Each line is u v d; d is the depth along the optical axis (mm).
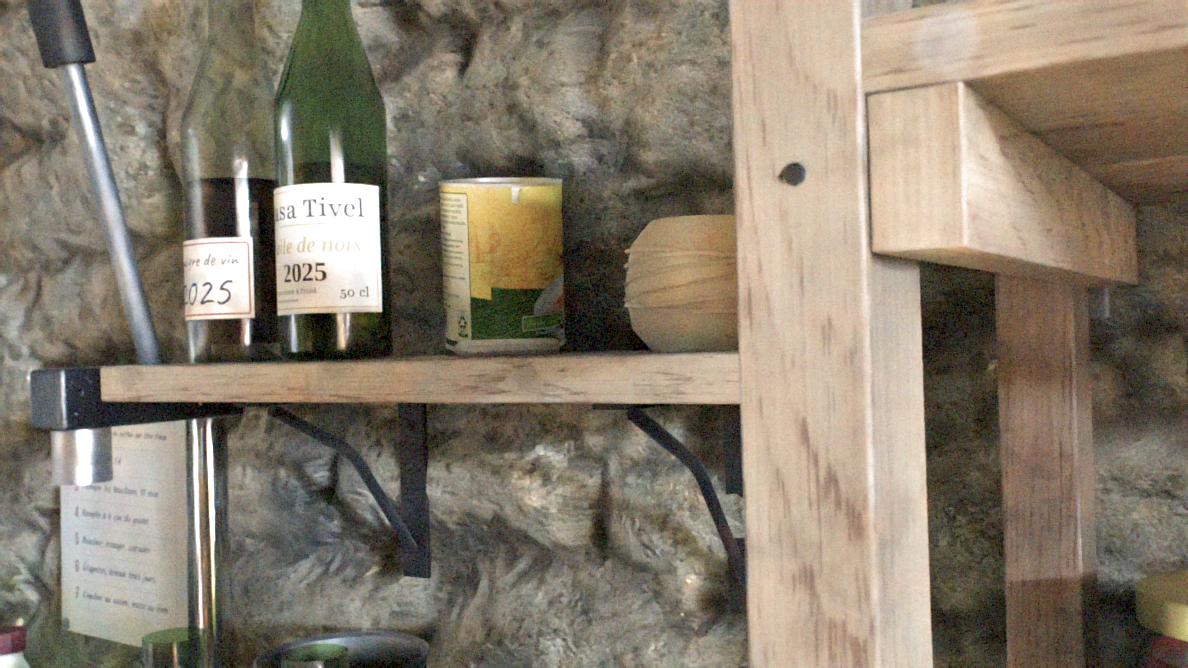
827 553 262
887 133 255
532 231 654
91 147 732
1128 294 557
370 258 653
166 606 932
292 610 869
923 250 255
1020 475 515
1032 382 511
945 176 248
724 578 672
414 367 560
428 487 791
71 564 1003
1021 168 300
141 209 961
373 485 759
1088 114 292
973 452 596
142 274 966
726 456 664
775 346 269
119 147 961
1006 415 518
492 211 646
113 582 970
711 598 691
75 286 1022
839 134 259
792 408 267
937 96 249
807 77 263
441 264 781
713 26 657
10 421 1079
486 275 654
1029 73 242
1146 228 550
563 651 732
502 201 645
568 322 739
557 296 678
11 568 1082
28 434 1082
